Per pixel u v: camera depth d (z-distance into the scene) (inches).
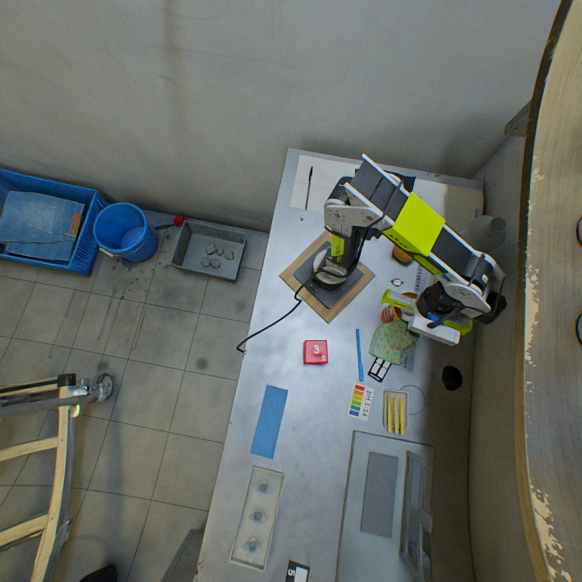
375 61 31.41
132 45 35.27
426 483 31.49
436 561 31.20
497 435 29.85
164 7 31.11
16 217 68.23
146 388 66.23
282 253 37.83
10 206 68.42
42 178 70.05
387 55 30.71
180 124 45.05
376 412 34.01
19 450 53.71
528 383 16.83
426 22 28.04
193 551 52.59
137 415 65.04
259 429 33.39
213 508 31.76
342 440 33.34
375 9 27.69
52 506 51.91
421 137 39.19
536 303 17.79
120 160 56.87
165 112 43.37
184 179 58.85
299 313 36.25
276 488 32.13
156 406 65.48
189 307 70.14
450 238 21.00
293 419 33.72
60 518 52.39
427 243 20.24
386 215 19.56
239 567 30.74
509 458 28.13
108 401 65.55
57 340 68.13
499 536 28.63
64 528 52.58
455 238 21.13
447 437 33.57
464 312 24.43
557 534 15.47
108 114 46.08
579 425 16.45
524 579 26.80
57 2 34.28
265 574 30.66
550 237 18.68
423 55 30.24
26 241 67.24
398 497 31.17
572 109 20.46
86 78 41.02
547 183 19.44
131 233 73.44
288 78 34.89
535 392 16.74
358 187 18.99
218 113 41.70
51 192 72.08
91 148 55.10
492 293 23.66
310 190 39.66
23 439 63.91
